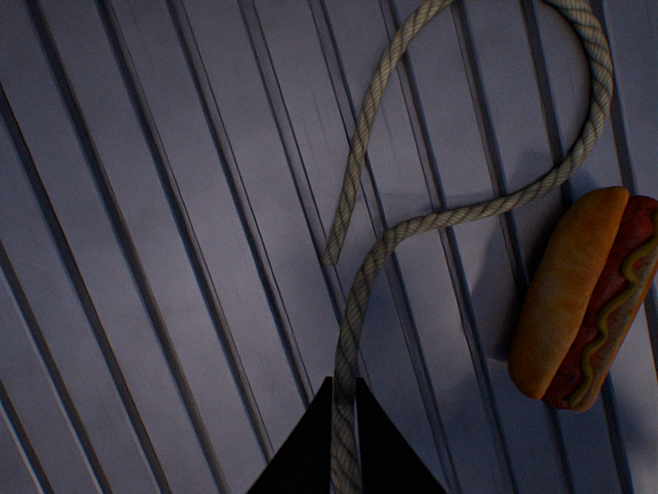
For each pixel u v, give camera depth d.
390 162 0.240
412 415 0.267
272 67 0.231
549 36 0.229
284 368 0.260
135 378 0.260
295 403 0.264
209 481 0.273
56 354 0.257
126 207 0.242
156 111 0.233
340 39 0.228
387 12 0.237
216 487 0.275
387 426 0.131
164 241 0.246
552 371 0.214
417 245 0.248
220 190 0.241
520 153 0.240
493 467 0.274
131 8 0.224
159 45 0.227
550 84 0.234
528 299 0.233
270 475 0.105
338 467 0.159
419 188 0.242
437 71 0.232
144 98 0.243
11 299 0.251
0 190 0.240
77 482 0.272
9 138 0.235
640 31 0.229
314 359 0.260
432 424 0.281
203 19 0.226
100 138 0.235
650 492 0.279
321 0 0.228
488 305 0.255
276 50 0.229
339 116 0.235
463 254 0.249
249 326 0.255
